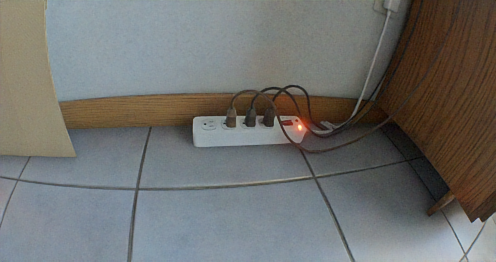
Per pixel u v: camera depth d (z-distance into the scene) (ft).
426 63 0.970
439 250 0.730
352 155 1.353
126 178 0.960
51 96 0.737
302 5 0.993
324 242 0.835
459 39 0.663
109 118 1.180
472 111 0.663
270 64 1.224
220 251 0.762
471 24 0.538
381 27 1.134
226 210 0.926
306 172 1.180
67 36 0.773
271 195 1.027
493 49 0.437
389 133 1.669
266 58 1.192
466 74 0.673
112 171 0.972
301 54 1.211
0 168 0.672
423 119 1.053
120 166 1.011
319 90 1.428
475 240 0.716
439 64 0.865
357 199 1.051
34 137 0.807
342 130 1.441
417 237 0.829
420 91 1.059
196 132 1.158
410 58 1.102
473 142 0.661
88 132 1.163
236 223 0.879
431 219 0.923
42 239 0.532
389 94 1.361
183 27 0.967
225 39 1.065
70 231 0.636
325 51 1.220
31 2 0.428
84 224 0.693
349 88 1.465
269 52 1.168
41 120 0.777
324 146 1.391
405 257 0.737
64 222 0.656
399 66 1.220
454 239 0.768
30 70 0.613
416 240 0.813
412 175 1.250
